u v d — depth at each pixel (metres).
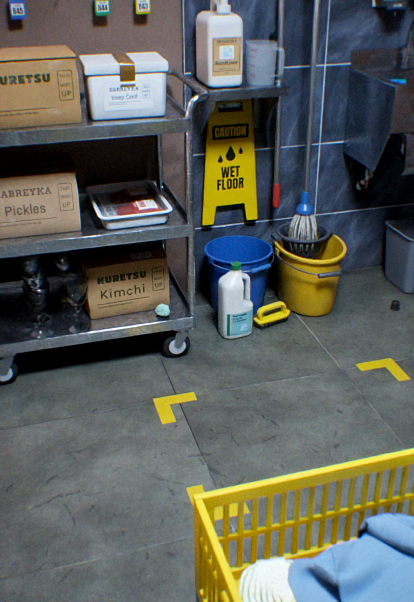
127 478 2.041
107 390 2.423
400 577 1.153
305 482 1.209
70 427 2.248
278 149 2.777
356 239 3.172
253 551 1.257
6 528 1.875
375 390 2.415
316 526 1.875
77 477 2.046
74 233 2.345
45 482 2.028
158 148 2.667
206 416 2.294
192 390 2.421
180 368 2.540
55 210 2.309
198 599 1.256
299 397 2.382
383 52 2.798
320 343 2.688
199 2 2.533
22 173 2.262
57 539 1.841
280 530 1.253
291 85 2.767
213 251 2.923
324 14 2.678
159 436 2.206
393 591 1.137
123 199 2.526
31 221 2.306
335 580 1.130
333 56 2.761
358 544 1.203
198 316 2.872
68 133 2.104
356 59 2.780
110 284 2.503
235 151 2.796
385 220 3.169
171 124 2.178
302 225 2.852
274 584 1.157
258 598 1.130
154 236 2.330
